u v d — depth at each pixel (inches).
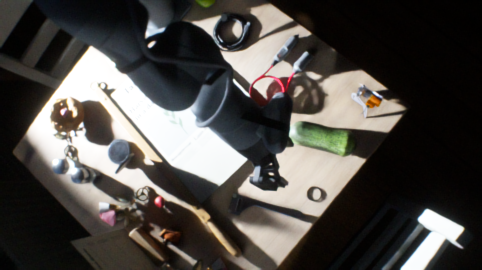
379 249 39.10
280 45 36.66
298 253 45.92
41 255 45.40
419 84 62.39
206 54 18.49
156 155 37.25
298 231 34.80
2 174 62.38
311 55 35.18
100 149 39.00
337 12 65.87
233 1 37.91
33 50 43.76
